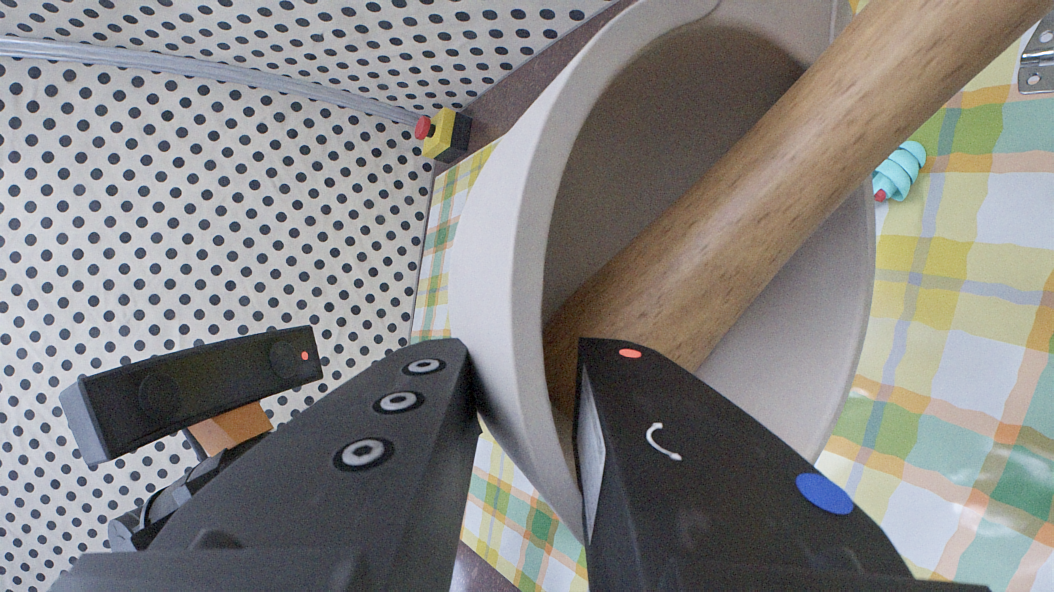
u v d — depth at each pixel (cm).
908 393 18.2
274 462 5.5
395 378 7.0
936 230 13.9
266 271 59.4
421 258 70.2
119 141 36.9
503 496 58.6
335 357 73.2
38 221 36.9
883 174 13.7
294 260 60.6
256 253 56.9
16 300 40.6
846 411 22.0
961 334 14.7
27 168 32.1
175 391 13.3
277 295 62.4
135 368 11.8
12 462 50.9
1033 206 9.4
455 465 7.0
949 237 13.5
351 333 72.3
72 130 32.6
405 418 5.9
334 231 60.9
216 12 26.5
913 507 19.4
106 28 24.7
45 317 44.4
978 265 12.7
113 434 11.6
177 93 36.8
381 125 53.3
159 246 48.7
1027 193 9.4
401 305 73.9
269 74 40.0
